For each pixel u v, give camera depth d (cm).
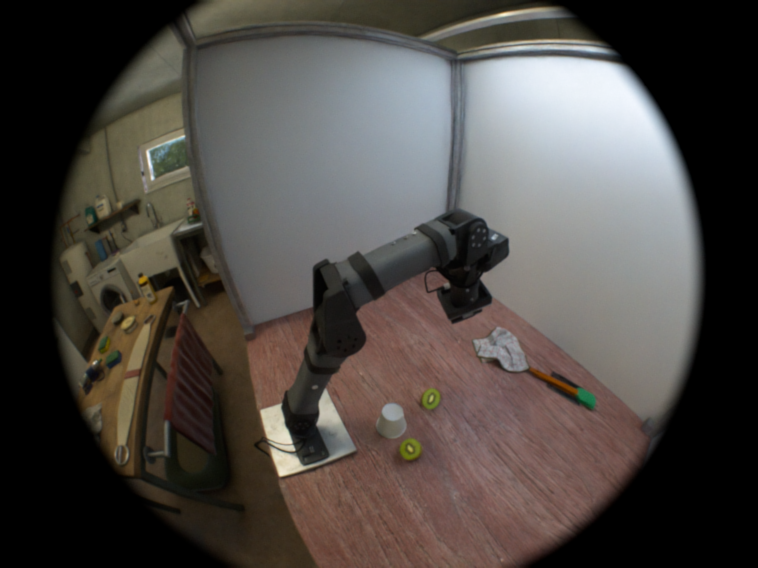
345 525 30.3
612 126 31.6
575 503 22.8
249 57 39.8
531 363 65.4
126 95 72.2
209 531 47.5
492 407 54.6
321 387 38.3
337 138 66.8
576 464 32.4
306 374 36.5
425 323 85.5
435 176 92.2
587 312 56.6
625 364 42.6
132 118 113.0
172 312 203.4
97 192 121.1
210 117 44.5
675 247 24.4
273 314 86.8
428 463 43.5
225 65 37.7
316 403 40.7
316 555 22.7
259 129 54.0
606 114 31.5
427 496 36.2
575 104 38.7
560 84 39.2
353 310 29.8
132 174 145.7
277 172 63.5
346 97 60.5
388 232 95.0
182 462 76.7
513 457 40.7
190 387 76.2
